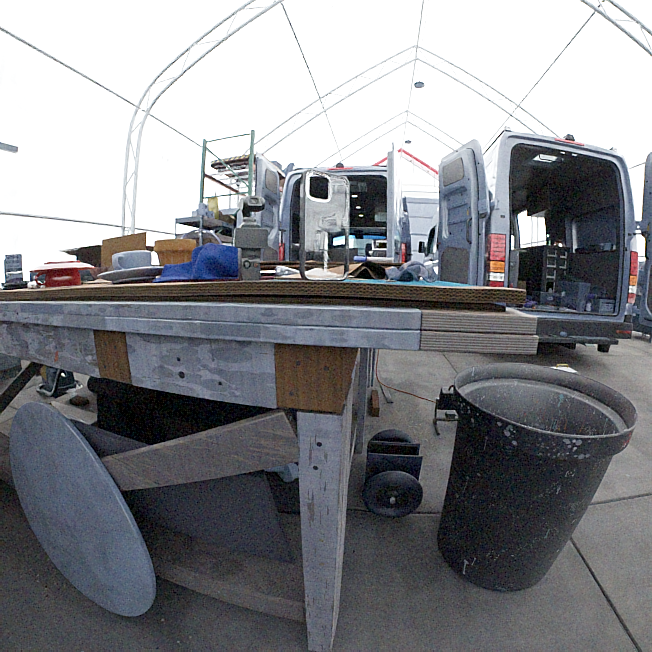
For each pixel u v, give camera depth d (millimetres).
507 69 4792
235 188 6806
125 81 3160
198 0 2628
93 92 2830
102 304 369
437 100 7762
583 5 2347
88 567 486
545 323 2611
